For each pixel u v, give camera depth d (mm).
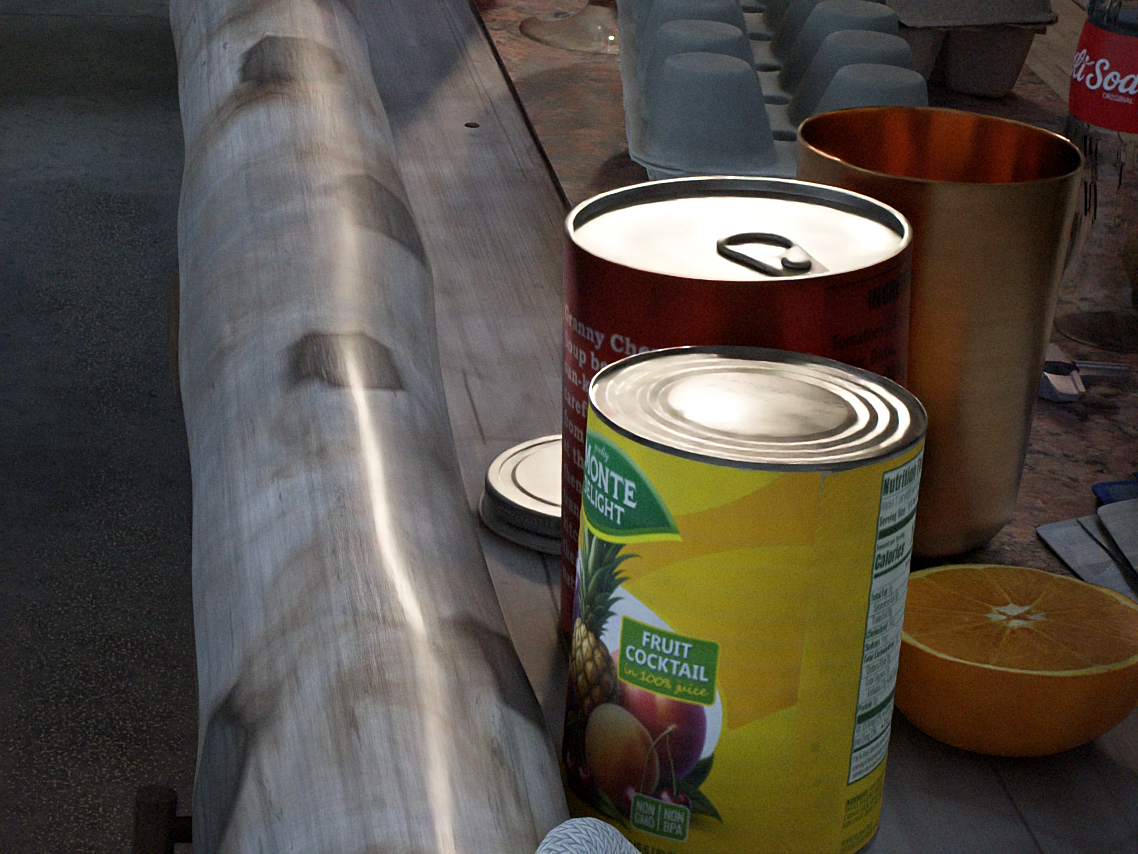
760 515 691
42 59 5120
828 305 776
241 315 932
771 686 705
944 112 904
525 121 1321
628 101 1137
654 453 697
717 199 843
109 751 2858
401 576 749
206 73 1189
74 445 3549
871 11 1152
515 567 887
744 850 720
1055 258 857
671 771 717
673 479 695
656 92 1071
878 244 805
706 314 776
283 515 789
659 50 1111
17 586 3186
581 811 740
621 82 1374
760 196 845
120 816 2744
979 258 842
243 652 739
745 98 1060
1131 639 778
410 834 637
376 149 1095
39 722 2906
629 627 714
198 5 1297
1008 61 1365
